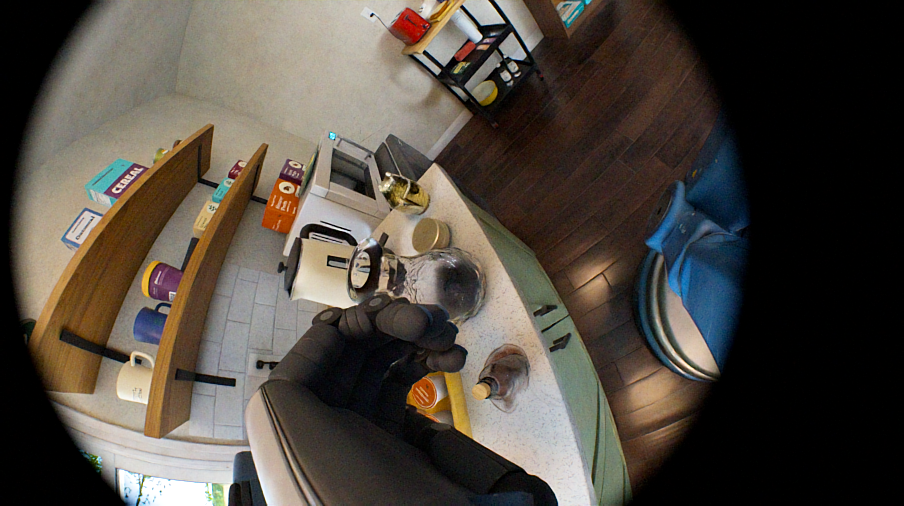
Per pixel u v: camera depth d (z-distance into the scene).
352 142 0.691
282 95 1.207
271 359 0.479
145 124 0.601
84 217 0.208
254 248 0.698
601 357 0.457
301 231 0.438
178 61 0.735
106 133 0.406
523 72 0.978
